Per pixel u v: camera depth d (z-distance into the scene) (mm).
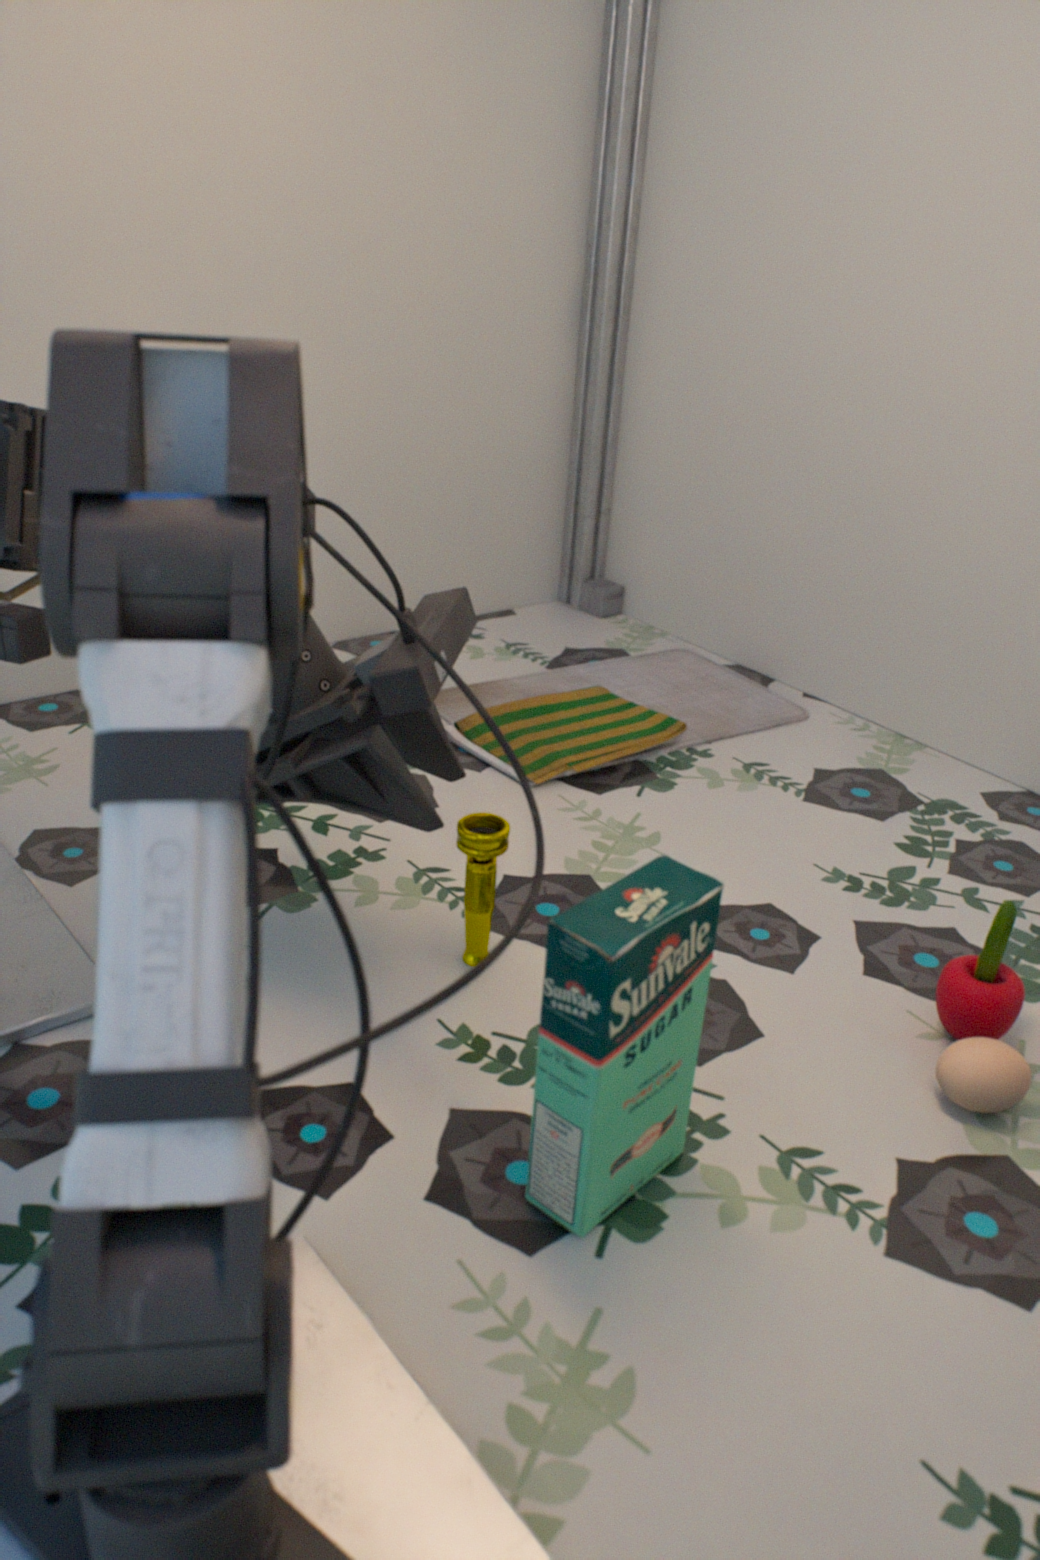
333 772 728
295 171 1113
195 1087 403
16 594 788
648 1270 599
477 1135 675
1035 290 1005
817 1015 793
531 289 1321
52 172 991
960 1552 484
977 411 1070
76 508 445
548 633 1418
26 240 1000
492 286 1290
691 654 1375
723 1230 625
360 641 1354
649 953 558
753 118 1179
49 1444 393
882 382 1138
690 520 1372
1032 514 1054
